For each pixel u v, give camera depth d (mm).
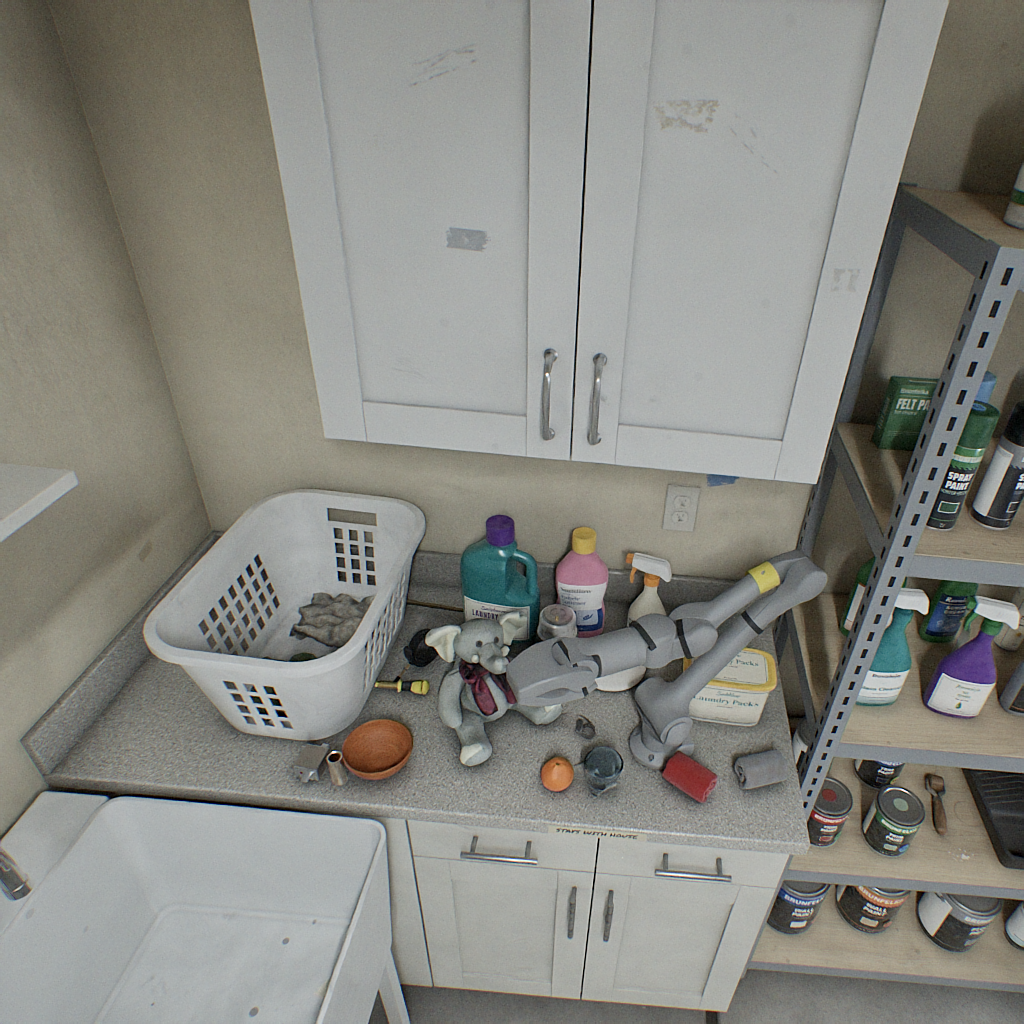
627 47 831
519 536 1639
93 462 1271
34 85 1088
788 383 1068
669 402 1095
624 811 1254
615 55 836
